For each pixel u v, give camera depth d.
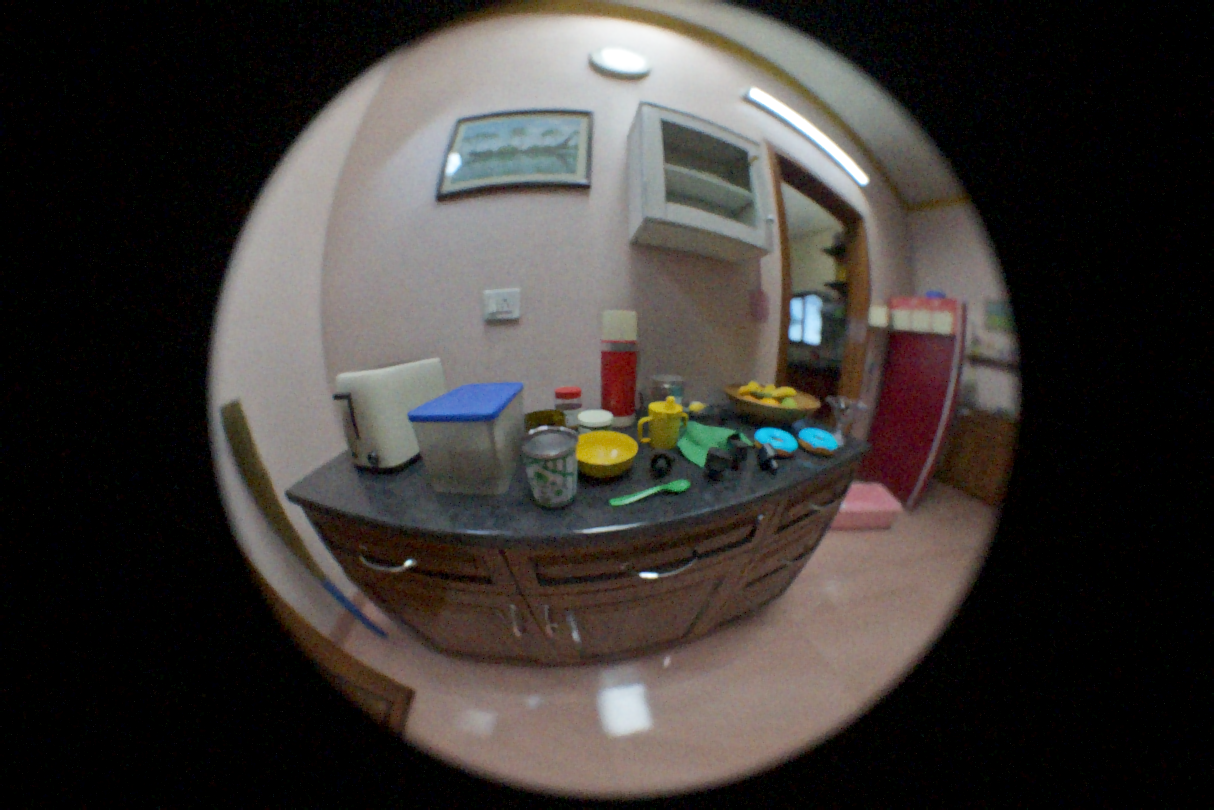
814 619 0.439
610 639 0.370
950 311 0.433
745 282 0.699
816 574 0.638
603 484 0.332
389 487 0.248
